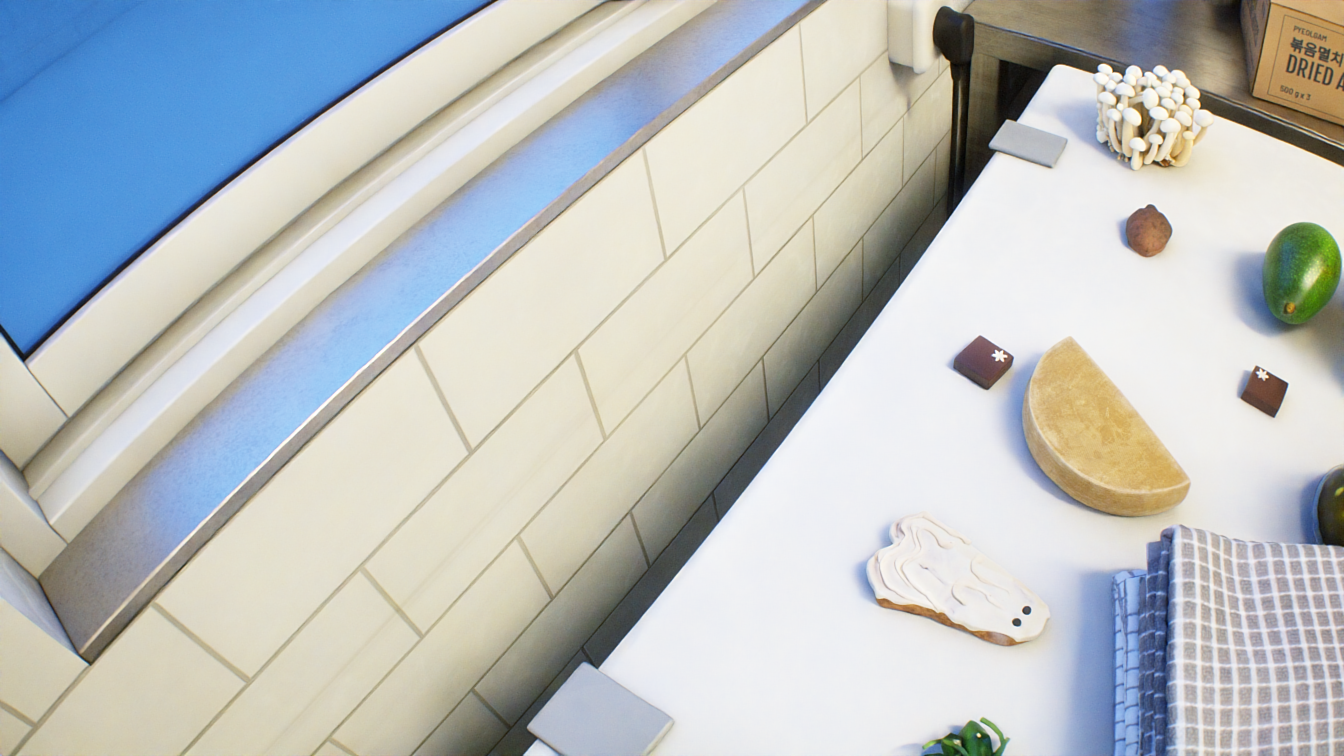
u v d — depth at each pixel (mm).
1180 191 653
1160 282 586
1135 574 420
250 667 430
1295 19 649
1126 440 467
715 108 598
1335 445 458
